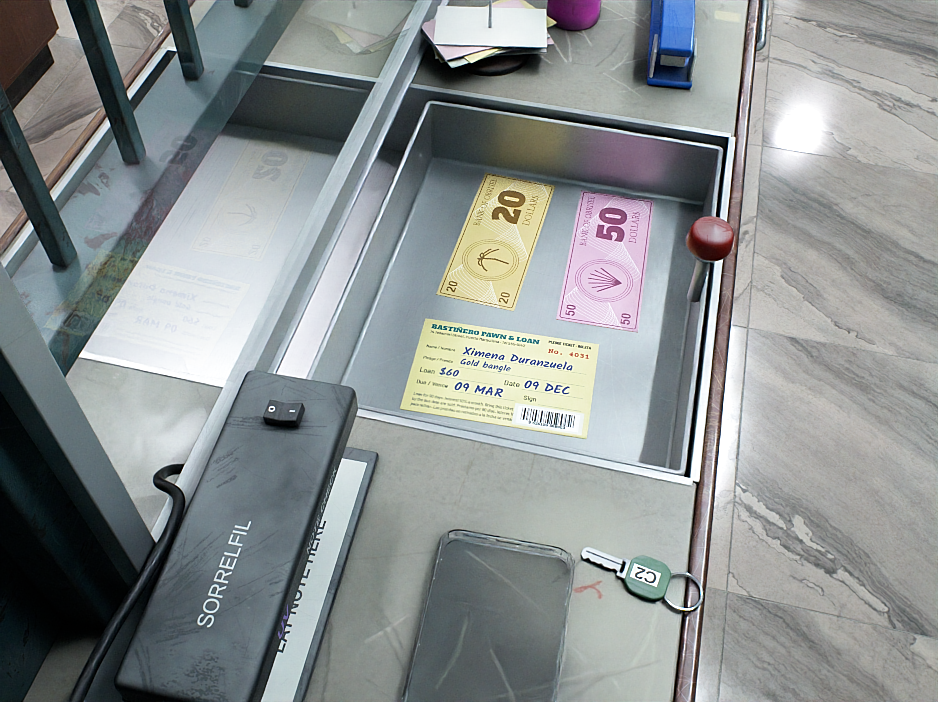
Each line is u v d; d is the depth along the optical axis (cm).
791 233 213.9
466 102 83.3
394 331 75.3
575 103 82.3
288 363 74.0
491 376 72.5
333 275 79.8
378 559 55.6
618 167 83.8
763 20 115.1
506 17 86.0
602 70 85.3
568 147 83.4
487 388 71.8
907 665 152.8
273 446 51.6
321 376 66.8
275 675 50.7
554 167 85.6
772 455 177.5
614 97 82.9
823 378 188.7
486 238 81.7
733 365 190.6
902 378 188.8
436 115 84.2
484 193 85.2
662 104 82.3
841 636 155.8
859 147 232.6
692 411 63.1
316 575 54.3
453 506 57.8
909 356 192.2
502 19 85.8
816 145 233.0
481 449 60.4
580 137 82.3
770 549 165.5
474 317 76.2
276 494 49.7
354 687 51.0
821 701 149.2
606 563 55.2
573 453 61.0
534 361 73.4
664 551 56.0
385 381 72.2
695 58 81.3
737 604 159.2
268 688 50.3
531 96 82.9
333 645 52.4
